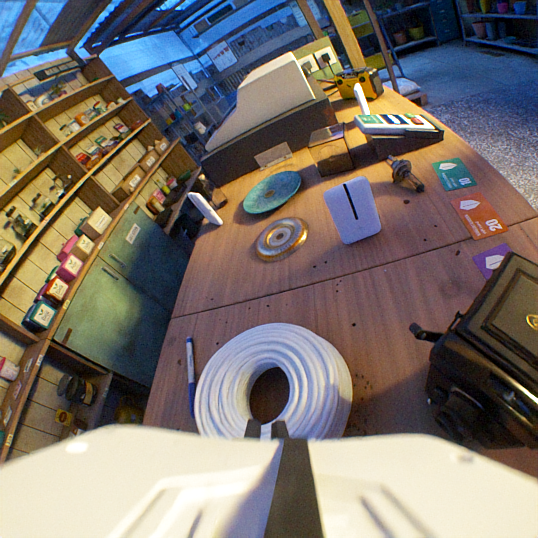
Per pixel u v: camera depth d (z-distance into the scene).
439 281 0.260
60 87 1.466
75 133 1.443
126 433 0.053
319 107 0.560
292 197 0.528
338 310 0.314
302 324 0.330
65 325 1.051
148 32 2.867
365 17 2.181
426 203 0.335
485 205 0.272
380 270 0.315
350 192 0.302
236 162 0.705
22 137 1.261
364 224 0.338
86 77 1.842
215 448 0.051
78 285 1.176
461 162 0.337
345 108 0.703
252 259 0.468
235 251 0.512
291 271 0.399
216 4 3.588
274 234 0.472
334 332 0.298
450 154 0.362
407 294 0.275
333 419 0.192
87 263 1.256
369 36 3.844
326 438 0.188
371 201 0.311
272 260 0.435
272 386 0.295
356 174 0.465
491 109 1.559
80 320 1.133
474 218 0.273
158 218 2.132
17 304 1.133
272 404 0.280
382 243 0.338
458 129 1.652
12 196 1.181
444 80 2.254
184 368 0.387
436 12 2.779
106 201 1.697
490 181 0.287
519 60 1.726
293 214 0.489
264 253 0.446
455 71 2.272
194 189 2.872
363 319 0.288
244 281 0.442
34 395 1.062
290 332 0.268
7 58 1.007
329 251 0.383
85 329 1.144
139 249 1.626
